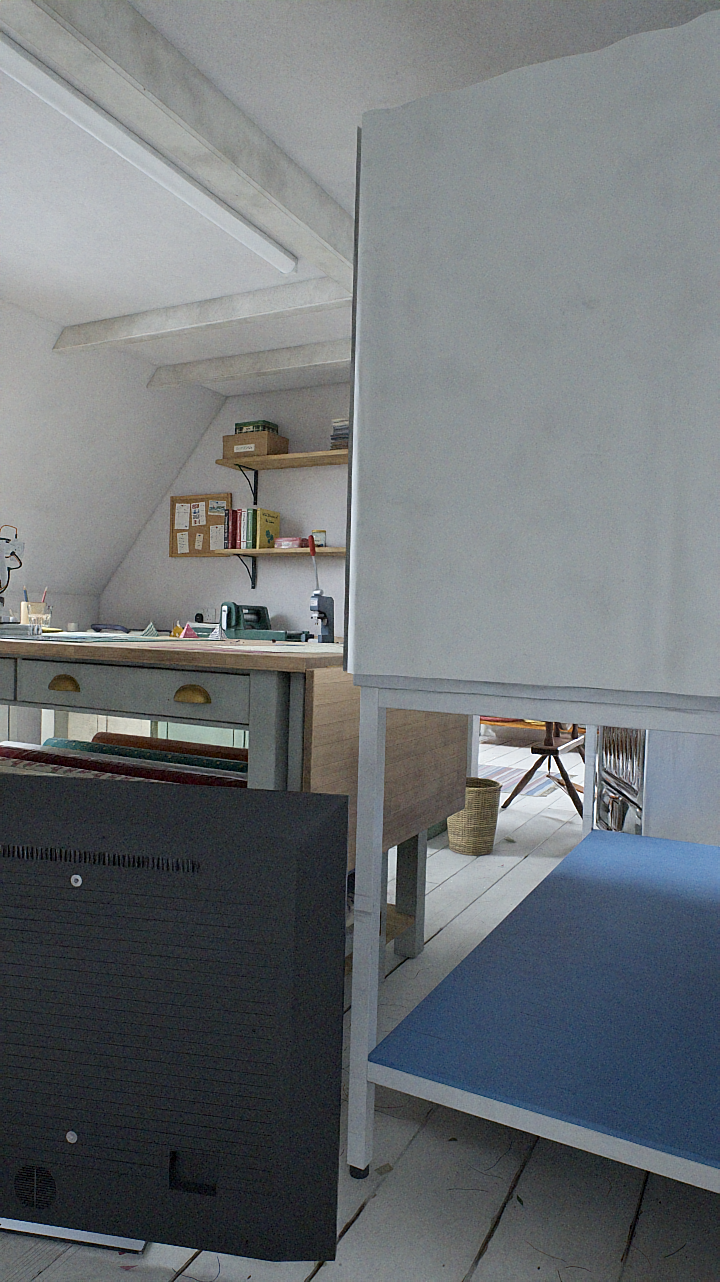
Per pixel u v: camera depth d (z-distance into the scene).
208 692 1.782
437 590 1.331
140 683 1.871
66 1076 1.255
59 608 4.842
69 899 1.246
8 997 1.268
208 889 1.208
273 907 1.192
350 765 1.767
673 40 1.157
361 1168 1.447
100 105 2.015
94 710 1.948
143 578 4.951
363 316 1.371
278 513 4.442
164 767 2.428
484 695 1.328
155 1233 1.238
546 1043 1.495
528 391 1.254
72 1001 1.249
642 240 1.172
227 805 1.216
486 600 1.297
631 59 1.175
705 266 1.131
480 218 1.289
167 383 4.094
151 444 4.482
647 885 2.437
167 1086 1.228
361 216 1.374
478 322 1.294
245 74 1.884
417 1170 1.481
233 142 1.996
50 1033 1.257
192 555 4.753
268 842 1.191
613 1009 1.637
